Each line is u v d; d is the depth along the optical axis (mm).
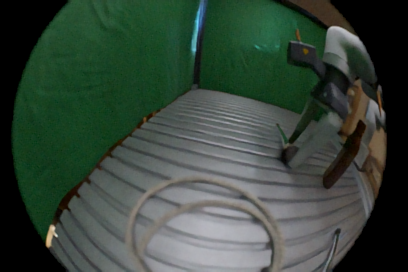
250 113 378
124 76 169
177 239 86
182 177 145
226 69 523
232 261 66
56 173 65
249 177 161
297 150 164
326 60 72
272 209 114
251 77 513
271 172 169
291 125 348
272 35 344
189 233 93
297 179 152
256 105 473
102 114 149
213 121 307
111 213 91
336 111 73
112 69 135
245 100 514
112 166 149
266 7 248
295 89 459
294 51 97
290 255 53
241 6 290
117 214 93
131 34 140
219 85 586
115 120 180
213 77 570
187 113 325
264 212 108
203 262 66
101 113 147
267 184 162
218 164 180
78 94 93
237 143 229
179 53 359
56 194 58
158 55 245
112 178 144
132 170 151
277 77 465
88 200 91
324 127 93
